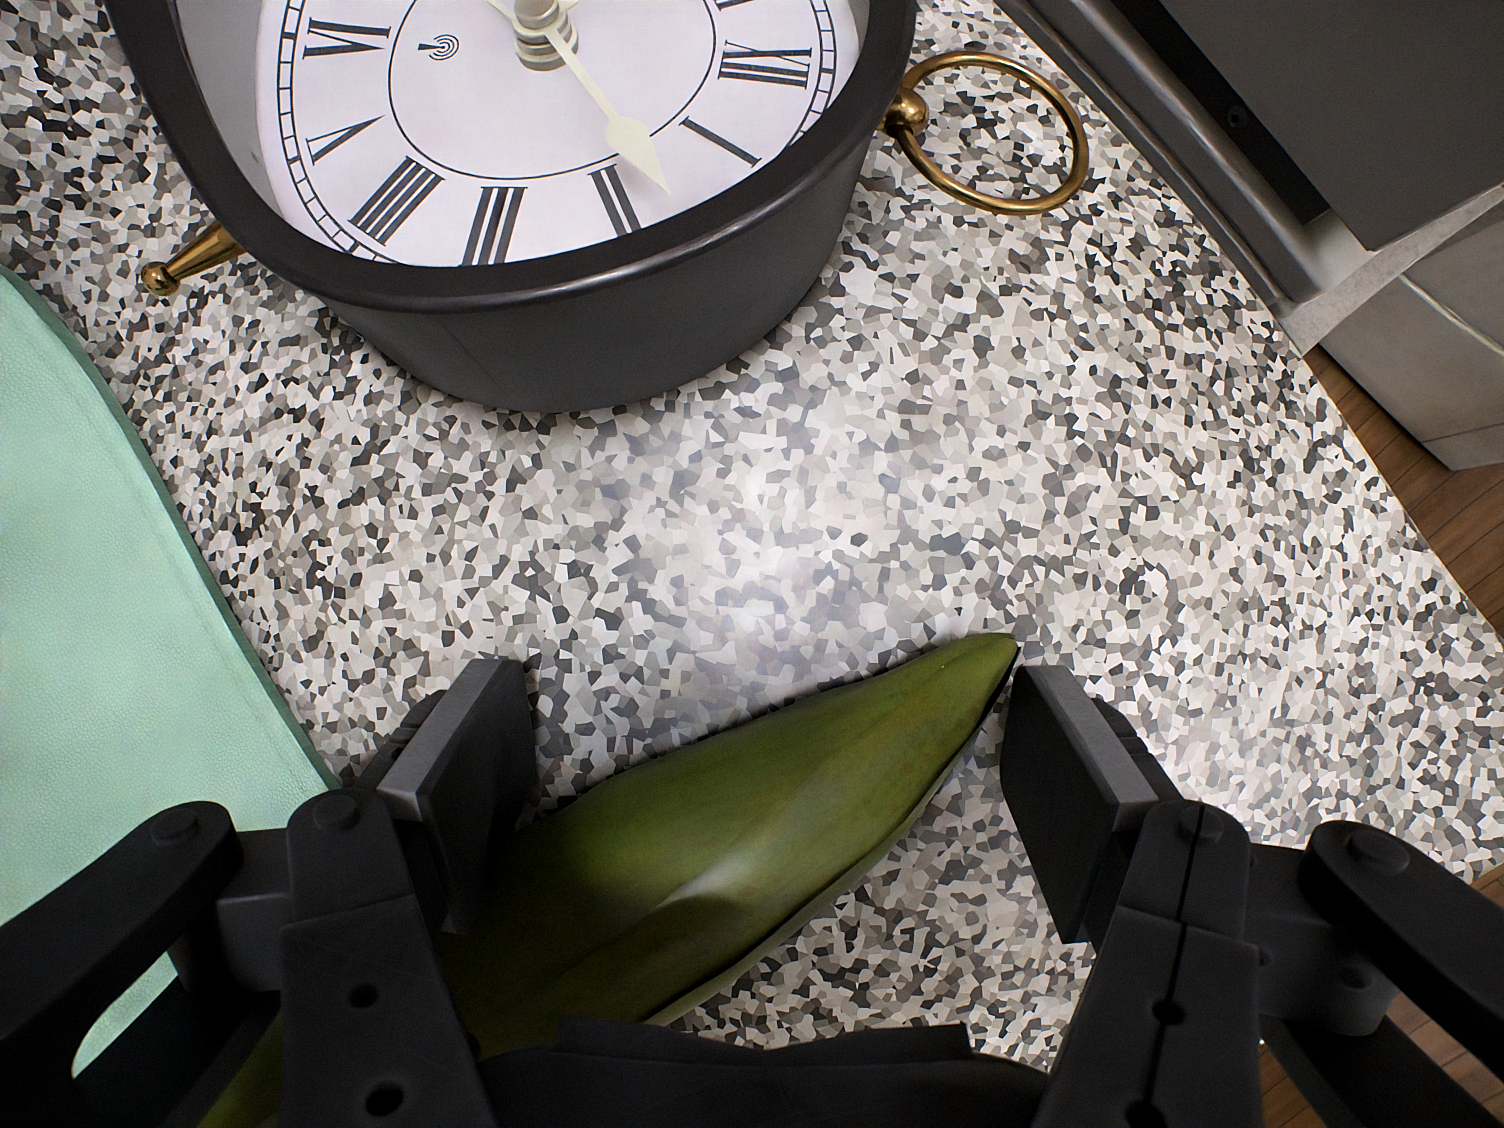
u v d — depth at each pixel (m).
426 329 0.081
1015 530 0.122
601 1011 0.088
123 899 0.057
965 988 0.121
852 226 0.123
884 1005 0.121
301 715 0.123
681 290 0.083
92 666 0.119
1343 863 0.061
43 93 0.125
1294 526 0.122
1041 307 0.123
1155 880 0.063
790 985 0.122
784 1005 0.122
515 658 0.123
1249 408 0.122
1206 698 0.122
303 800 0.118
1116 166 0.123
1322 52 0.158
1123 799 0.077
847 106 0.075
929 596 0.122
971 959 0.121
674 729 0.122
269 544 0.123
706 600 0.123
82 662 0.119
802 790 0.097
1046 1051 0.121
